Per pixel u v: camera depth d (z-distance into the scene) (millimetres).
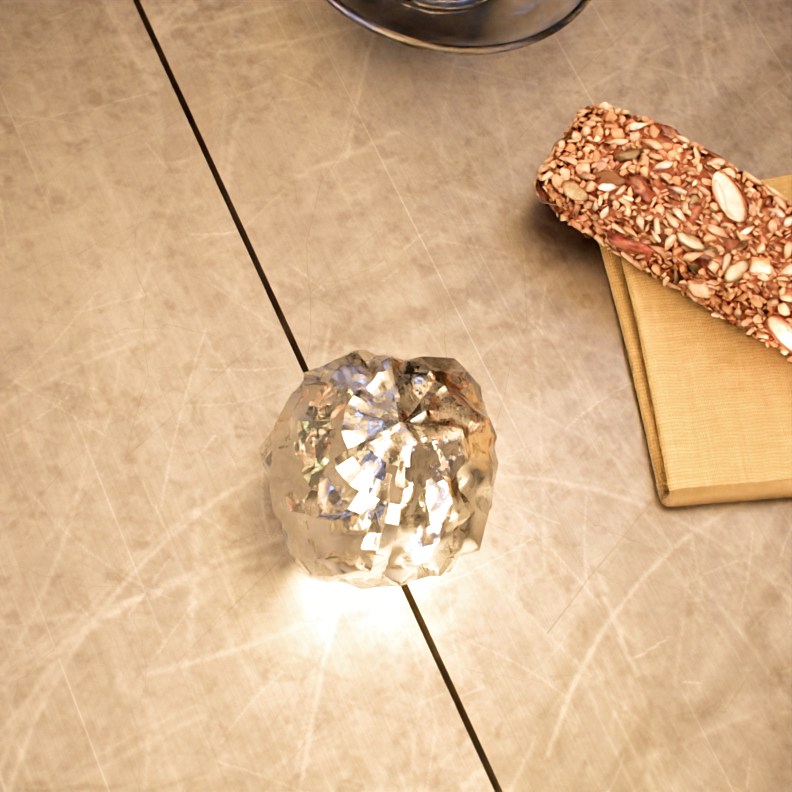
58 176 476
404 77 516
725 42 548
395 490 400
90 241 469
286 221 485
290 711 422
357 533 405
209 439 450
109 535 433
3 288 457
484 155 509
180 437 448
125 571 429
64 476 437
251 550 438
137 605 426
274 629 430
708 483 465
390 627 437
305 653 429
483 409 437
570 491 465
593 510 463
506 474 463
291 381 462
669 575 459
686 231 474
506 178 507
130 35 502
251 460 450
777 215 483
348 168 497
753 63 546
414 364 423
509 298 488
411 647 435
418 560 411
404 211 494
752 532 470
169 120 492
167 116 492
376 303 478
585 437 473
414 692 430
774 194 485
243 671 424
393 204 494
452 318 481
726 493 466
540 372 479
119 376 453
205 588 431
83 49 497
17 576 423
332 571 413
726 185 482
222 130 494
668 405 474
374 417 407
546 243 499
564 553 456
